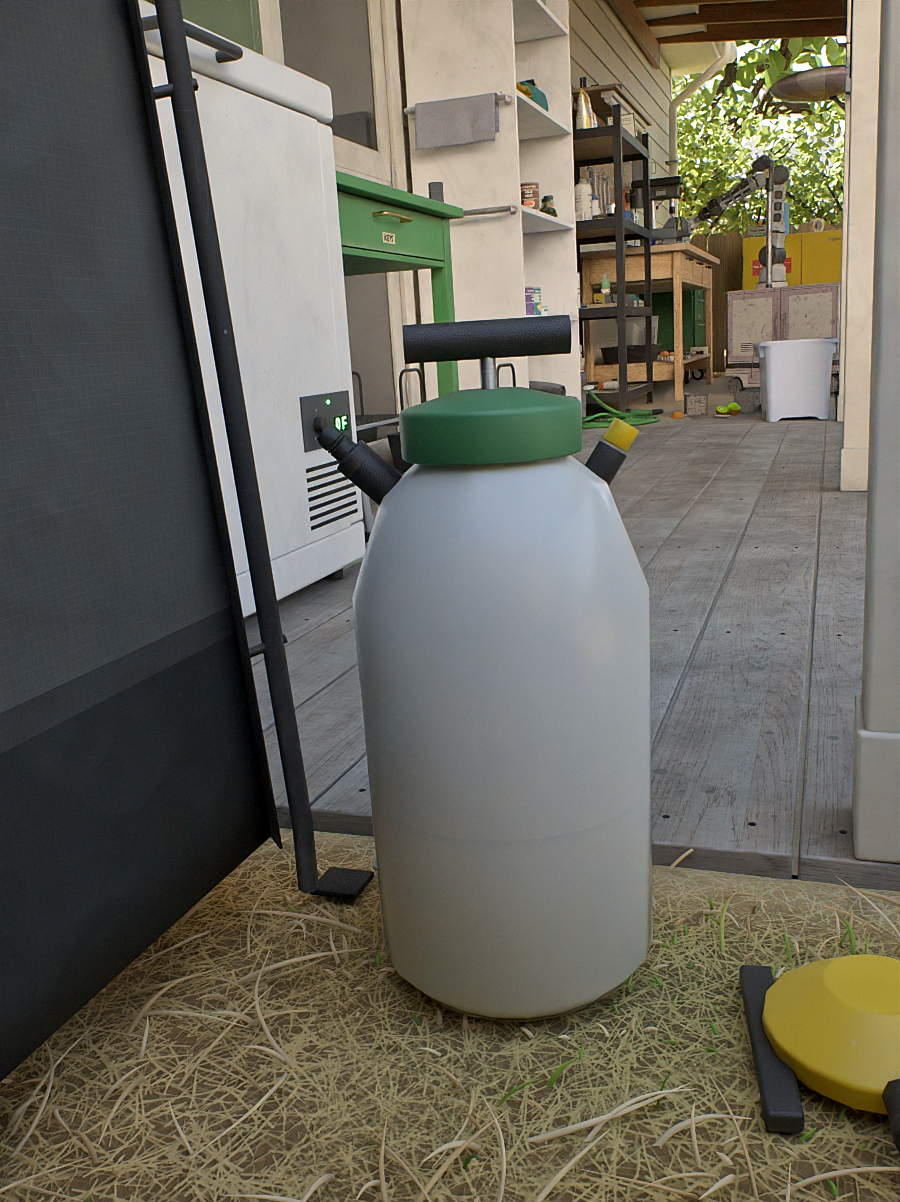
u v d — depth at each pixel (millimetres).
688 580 1795
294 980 737
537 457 615
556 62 4458
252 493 754
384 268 2633
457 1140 579
